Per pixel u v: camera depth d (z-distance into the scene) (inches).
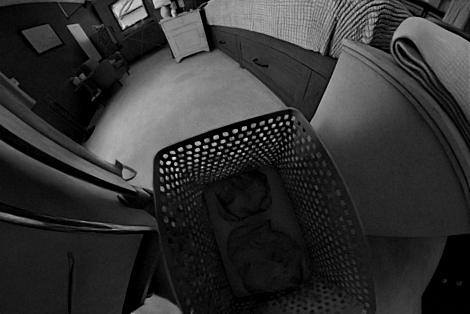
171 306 11.06
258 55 23.65
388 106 4.20
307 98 16.94
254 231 15.38
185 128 27.48
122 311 5.35
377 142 6.08
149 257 12.19
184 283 6.44
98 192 10.61
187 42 44.51
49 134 3.39
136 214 12.97
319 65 11.34
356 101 6.85
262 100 28.20
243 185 18.48
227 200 17.52
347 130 9.08
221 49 44.74
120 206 11.89
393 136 4.48
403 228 3.56
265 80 26.88
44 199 2.55
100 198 9.75
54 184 4.39
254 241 14.32
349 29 5.11
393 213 4.84
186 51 48.49
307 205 12.72
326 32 6.79
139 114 34.85
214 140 11.86
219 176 18.89
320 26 6.96
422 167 2.41
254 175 19.29
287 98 22.36
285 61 17.00
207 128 26.40
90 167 6.50
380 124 5.36
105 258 5.40
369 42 4.62
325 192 9.28
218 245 16.09
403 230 3.51
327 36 7.05
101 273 4.60
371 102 5.49
